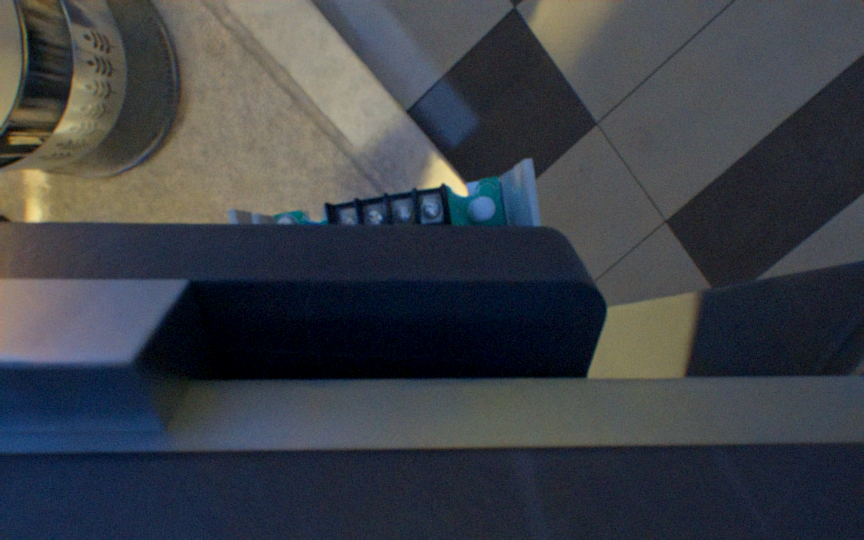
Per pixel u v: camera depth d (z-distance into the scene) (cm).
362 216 12.8
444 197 12.4
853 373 131.0
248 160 26.4
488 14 92.0
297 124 26.1
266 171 26.7
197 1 23.8
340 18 89.3
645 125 102.4
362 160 27.2
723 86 101.7
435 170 28.0
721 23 97.5
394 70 93.2
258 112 25.7
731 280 117.2
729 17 97.3
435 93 95.4
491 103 97.3
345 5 88.7
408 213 12.8
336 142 26.7
